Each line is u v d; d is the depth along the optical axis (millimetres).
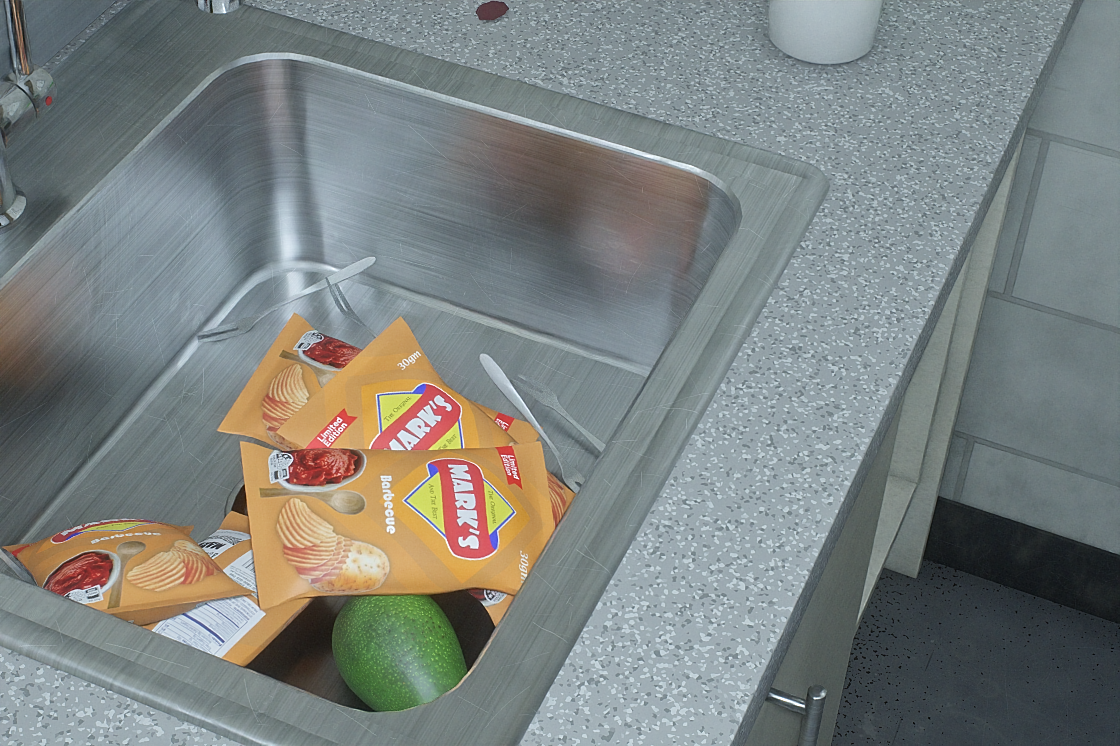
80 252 1188
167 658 926
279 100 1320
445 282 1363
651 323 1306
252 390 1239
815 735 1226
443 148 1292
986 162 1233
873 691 2056
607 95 1276
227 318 1360
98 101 1253
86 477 1246
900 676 2072
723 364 1085
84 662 921
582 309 1324
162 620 1098
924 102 1280
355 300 1378
